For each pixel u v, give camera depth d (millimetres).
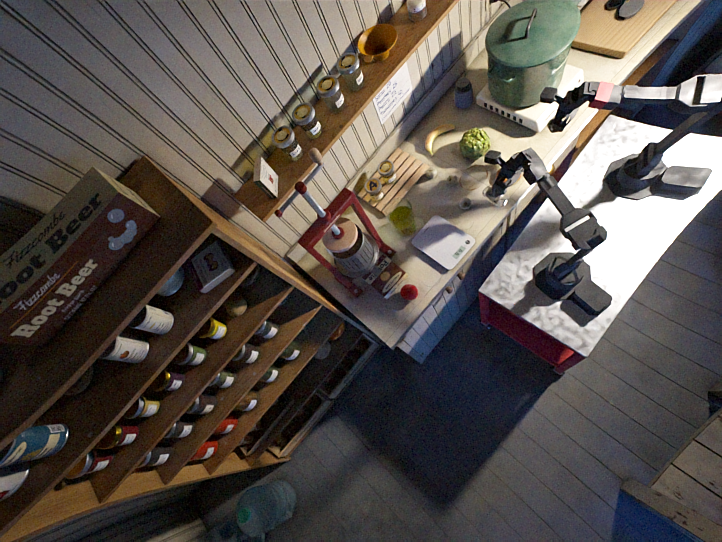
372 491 2280
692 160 1646
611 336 2168
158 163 1134
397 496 2232
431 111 1926
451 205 1730
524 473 2085
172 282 1152
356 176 1817
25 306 865
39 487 1098
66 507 1237
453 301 2053
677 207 1602
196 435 1559
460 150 1760
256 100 1240
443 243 1665
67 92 904
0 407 922
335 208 1331
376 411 2418
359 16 1335
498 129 1782
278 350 1570
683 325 2096
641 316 2158
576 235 1248
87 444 1100
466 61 1908
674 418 1990
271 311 1347
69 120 932
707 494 1733
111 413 1110
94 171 913
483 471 2144
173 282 1155
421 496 2196
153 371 1113
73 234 863
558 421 2114
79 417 1138
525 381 2224
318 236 1326
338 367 2497
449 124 1837
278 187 1338
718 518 1714
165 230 958
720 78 1286
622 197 1674
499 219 1643
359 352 2443
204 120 1157
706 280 2136
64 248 857
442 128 1838
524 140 1725
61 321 939
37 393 908
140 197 1020
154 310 1093
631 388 2068
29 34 835
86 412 1137
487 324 2298
